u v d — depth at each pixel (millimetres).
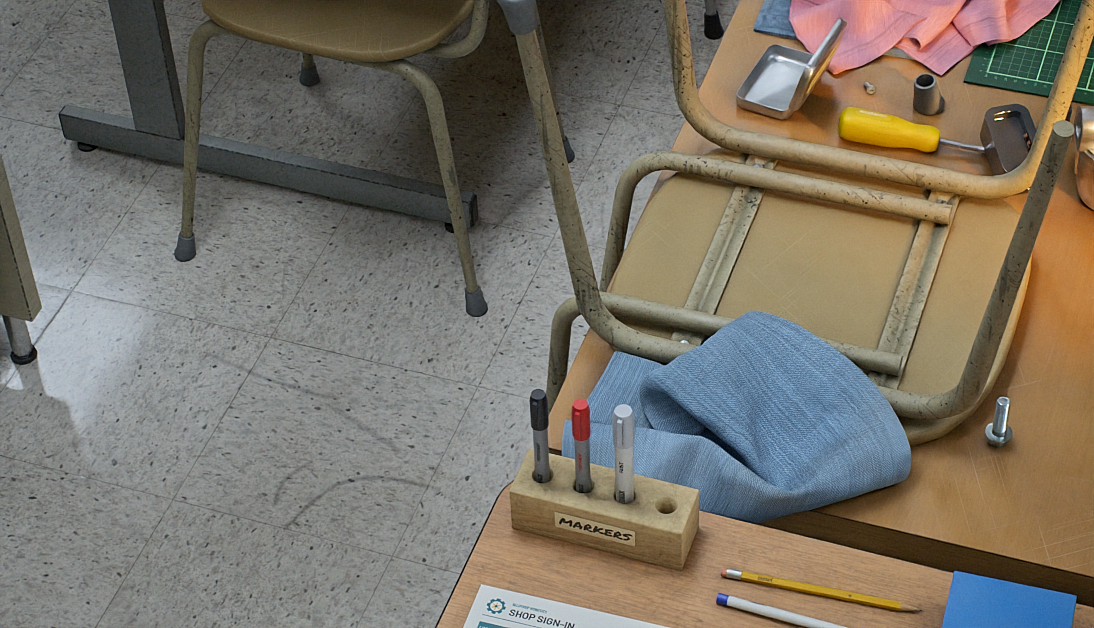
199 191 3419
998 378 2090
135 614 2874
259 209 3387
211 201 3402
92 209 3399
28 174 3458
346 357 3170
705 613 1892
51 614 2879
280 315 3232
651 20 3664
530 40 1846
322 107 3544
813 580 1912
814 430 2029
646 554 1924
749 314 2065
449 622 1895
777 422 2031
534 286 3254
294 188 3391
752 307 2137
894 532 1975
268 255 3318
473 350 3171
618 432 1851
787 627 1880
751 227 2212
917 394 2018
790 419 2033
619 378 2071
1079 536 1961
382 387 3128
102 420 3104
